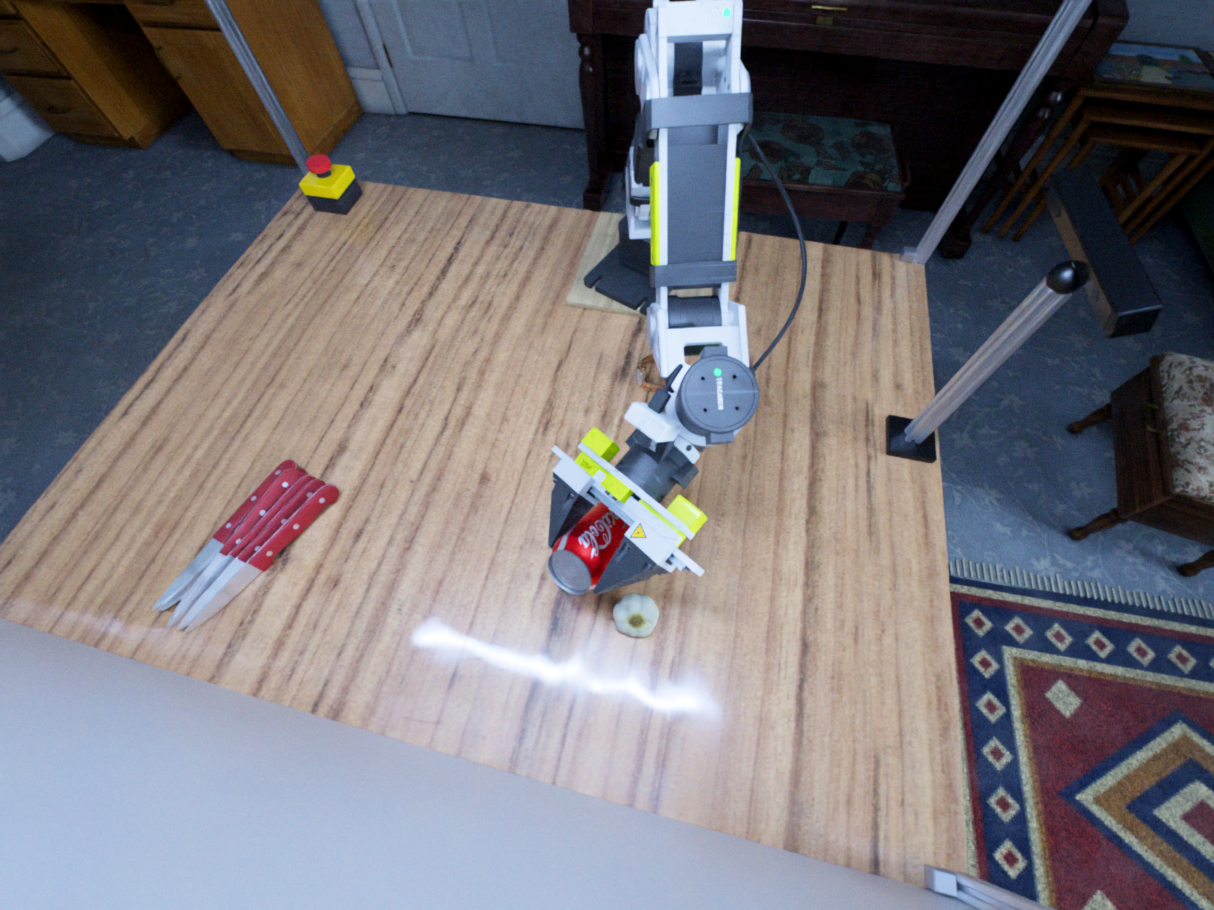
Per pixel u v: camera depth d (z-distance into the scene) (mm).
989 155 662
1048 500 1445
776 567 587
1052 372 1663
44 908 105
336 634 560
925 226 2022
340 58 2298
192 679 528
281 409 708
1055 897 1018
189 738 283
